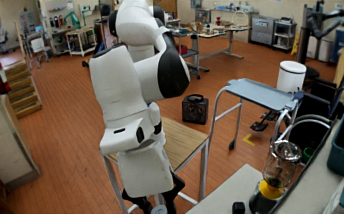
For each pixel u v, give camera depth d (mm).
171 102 3218
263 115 2607
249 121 2707
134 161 393
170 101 3246
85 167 2149
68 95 3648
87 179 2007
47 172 2079
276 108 1383
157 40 494
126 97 364
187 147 1125
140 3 594
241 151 2252
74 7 5853
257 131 2338
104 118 378
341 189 266
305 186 396
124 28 552
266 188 742
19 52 7662
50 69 5063
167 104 3175
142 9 578
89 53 5956
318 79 2003
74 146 2446
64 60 5621
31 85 3439
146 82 427
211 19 6637
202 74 4071
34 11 8512
